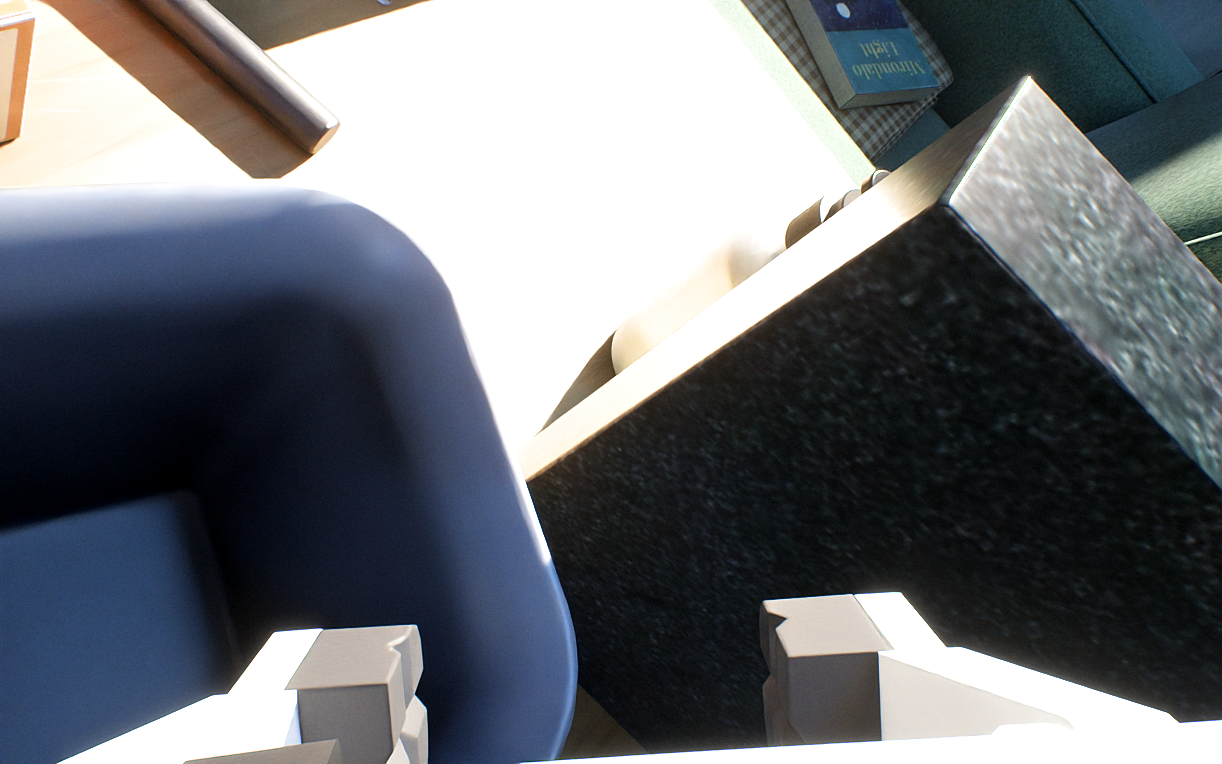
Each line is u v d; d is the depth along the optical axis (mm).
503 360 397
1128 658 217
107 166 351
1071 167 200
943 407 203
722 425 240
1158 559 198
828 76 1006
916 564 234
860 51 1015
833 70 1000
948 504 218
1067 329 180
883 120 1037
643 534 285
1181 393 189
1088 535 203
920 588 238
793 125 538
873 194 230
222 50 372
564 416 350
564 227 437
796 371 218
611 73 487
